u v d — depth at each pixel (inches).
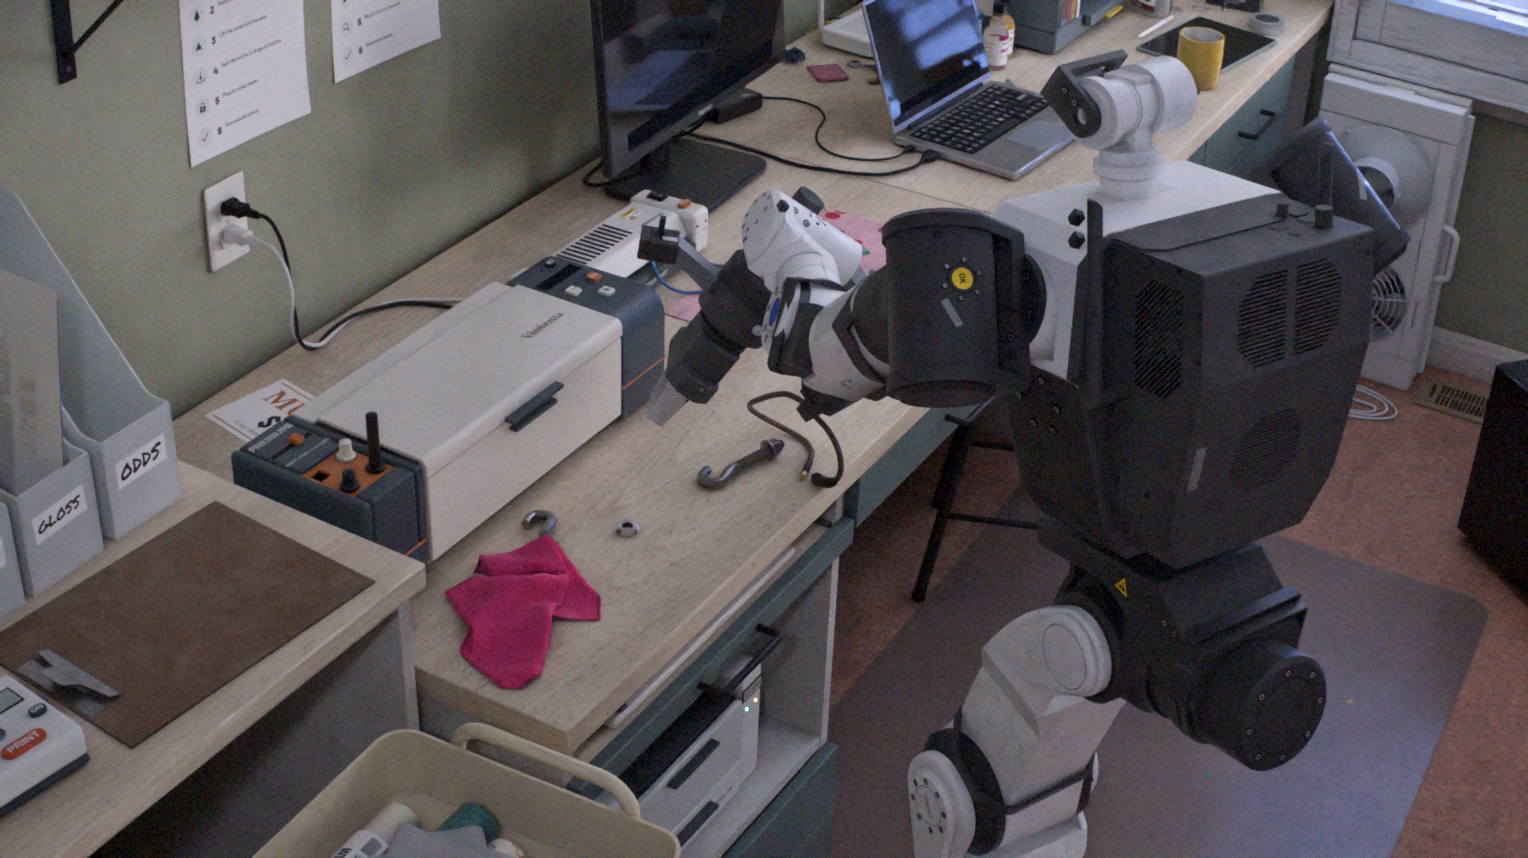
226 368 103.13
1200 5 156.07
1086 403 68.97
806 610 104.74
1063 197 71.66
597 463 97.78
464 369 92.91
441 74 111.87
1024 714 81.77
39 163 87.42
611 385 98.51
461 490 89.53
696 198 121.50
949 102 134.81
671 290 112.79
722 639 92.72
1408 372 164.72
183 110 94.68
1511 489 140.13
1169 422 67.04
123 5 89.04
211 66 95.44
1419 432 160.18
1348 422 161.03
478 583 88.08
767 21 126.79
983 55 138.41
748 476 97.38
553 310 97.92
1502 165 159.29
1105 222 68.86
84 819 66.09
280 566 78.71
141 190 93.78
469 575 89.71
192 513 81.67
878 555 143.11
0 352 76.10
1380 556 145.24
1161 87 70.07
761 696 109.12
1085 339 68.04
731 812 102.90
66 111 87.93
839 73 139.93
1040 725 80.61
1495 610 140.00
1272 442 69.10
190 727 70.48
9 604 75.15
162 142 94.07
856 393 75.19
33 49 85.03
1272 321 66.03
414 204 113.32
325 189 106.00
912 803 88.14
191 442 97.77
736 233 119.02
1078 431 70.19
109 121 90.53
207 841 96.30
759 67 127.10
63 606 75.75
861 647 134.21
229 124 97.79
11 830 65.35
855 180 125.86
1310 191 74.38
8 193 79.85
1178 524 68.62
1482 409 163.62
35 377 75.46
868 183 125.57
